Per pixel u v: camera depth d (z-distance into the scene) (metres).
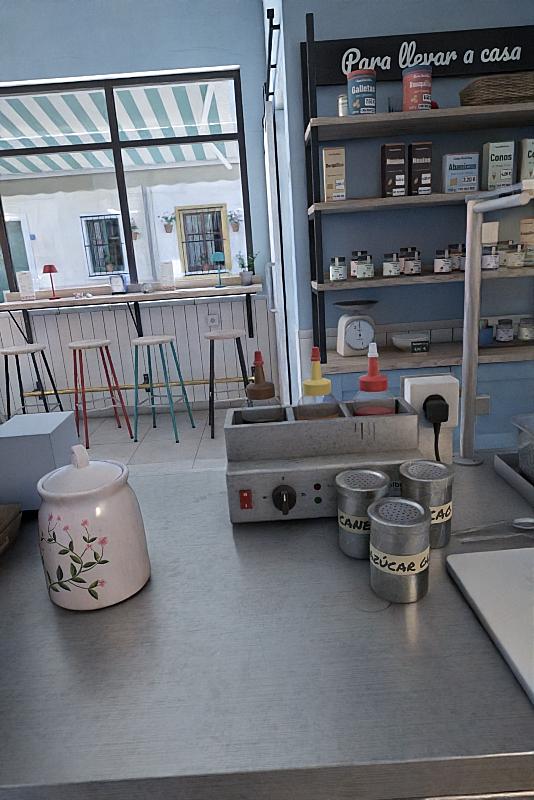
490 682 0.503
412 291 2.329
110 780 0.435
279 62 2.414
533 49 2.052
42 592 0.692
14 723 0.495
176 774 0.435
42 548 0.644
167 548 0.775
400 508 0.631
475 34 2.036
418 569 0.609
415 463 0.753
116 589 0.648
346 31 2.059
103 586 0.639
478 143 2.172
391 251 2.283
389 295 2.333
